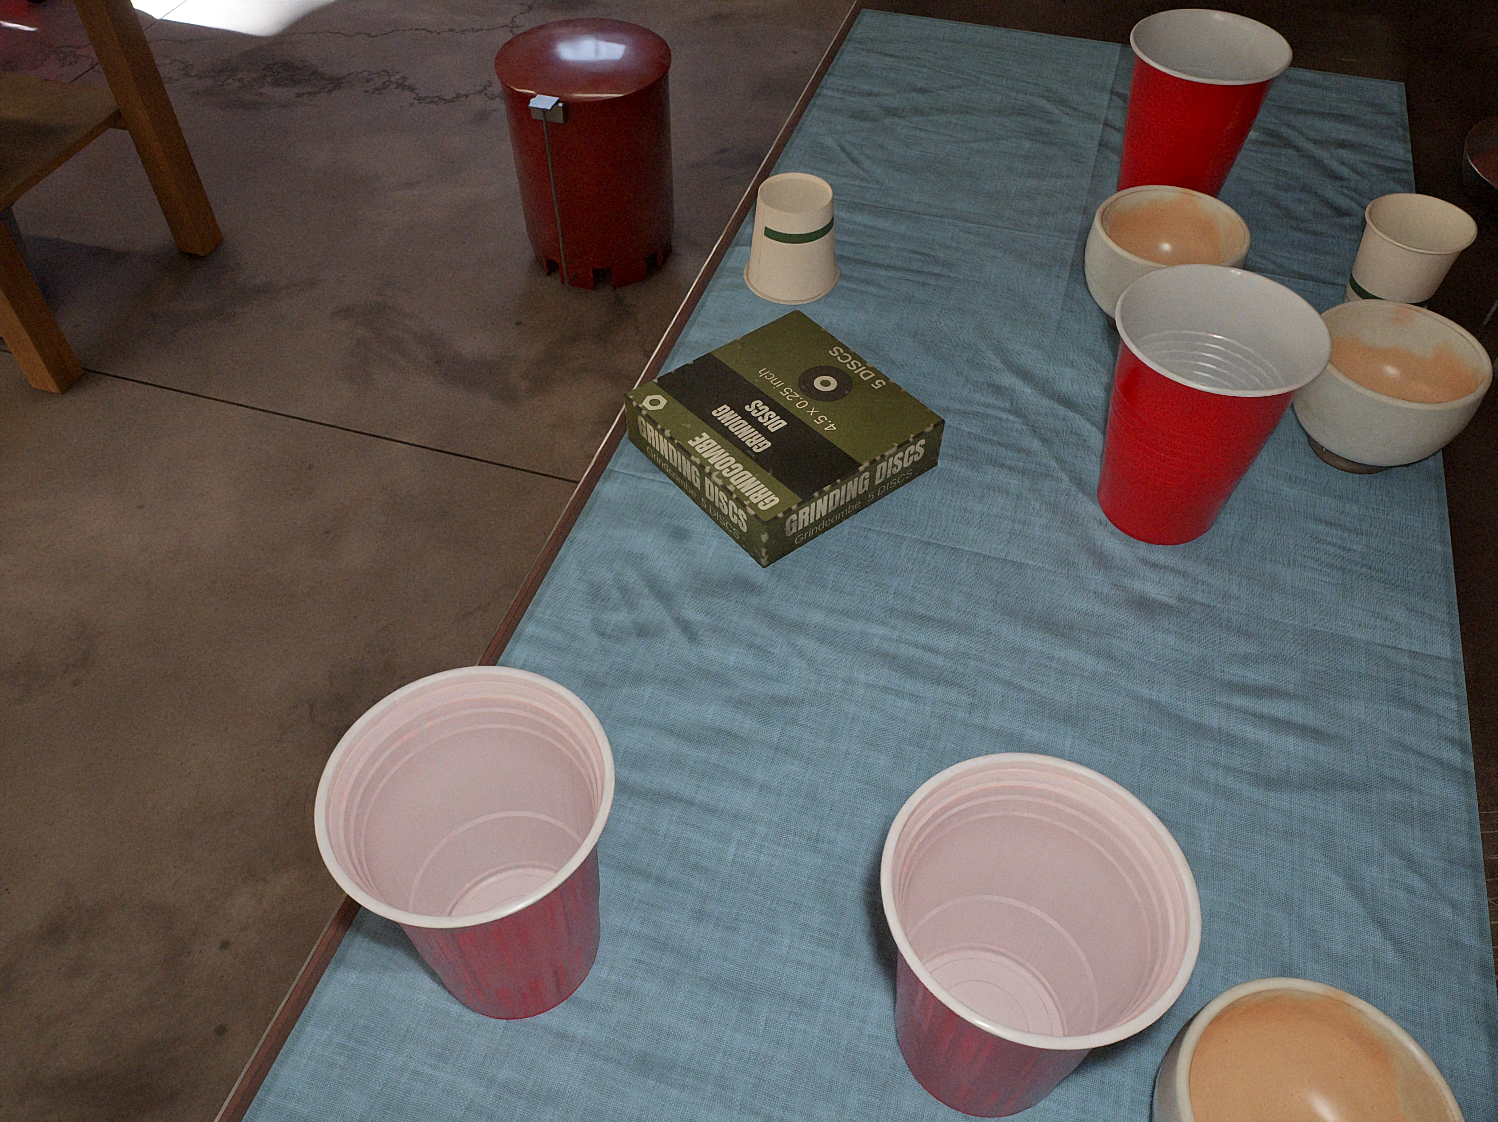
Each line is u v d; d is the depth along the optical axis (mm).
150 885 1487
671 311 2253
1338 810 508
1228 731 534
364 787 397
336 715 1653
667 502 628
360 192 2525
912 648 565
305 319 2238
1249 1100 411
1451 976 460
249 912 1463
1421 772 520
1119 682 552
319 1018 450
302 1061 440
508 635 574
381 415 2061
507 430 2036
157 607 1781
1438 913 477
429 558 1844
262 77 2856
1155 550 606
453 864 465
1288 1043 413
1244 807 509
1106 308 695
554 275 2329
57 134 2102
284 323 2230
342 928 476
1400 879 487
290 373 2135
